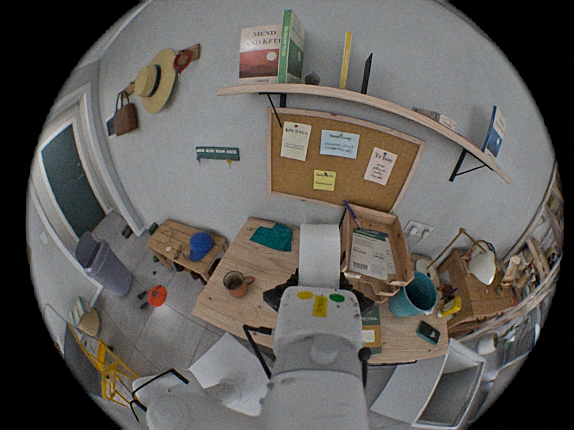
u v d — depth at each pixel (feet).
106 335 1.881
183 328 3.193
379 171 1.892
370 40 0.855
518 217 1.132
